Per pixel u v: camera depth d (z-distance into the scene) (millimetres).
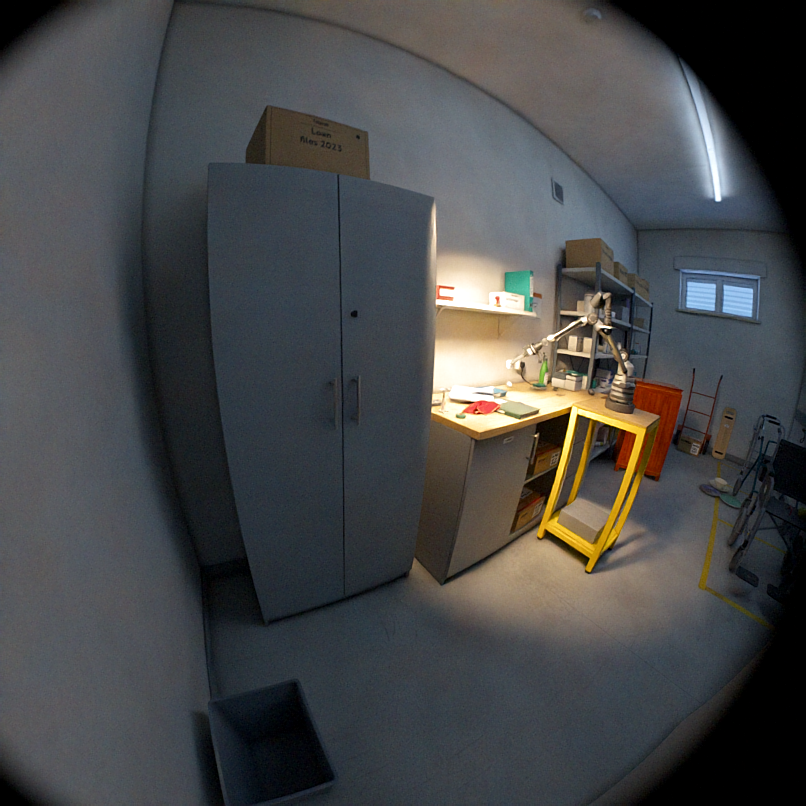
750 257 1221
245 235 721
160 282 1006
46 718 133
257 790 461
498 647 969
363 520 1168
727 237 1438
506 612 1139
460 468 1191
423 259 956
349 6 688
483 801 397
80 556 351
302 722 711
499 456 1206
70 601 283
